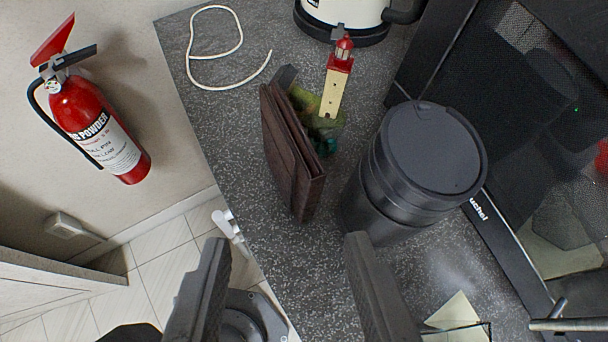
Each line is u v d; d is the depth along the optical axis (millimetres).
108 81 494
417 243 301
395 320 86
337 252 289
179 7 459
